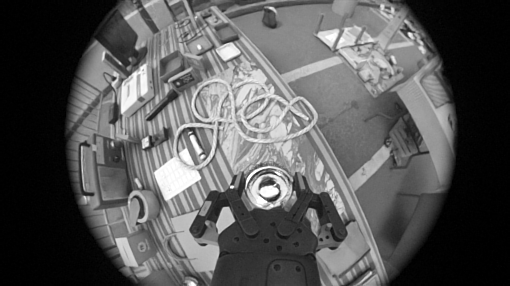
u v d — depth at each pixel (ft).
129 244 0.636
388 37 4.283
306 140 1.162
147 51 1.691
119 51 1.099
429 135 1.459
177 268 0.819
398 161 3.143
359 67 4.278
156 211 0.943
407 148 2.987
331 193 1.024
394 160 3.297
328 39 4.728
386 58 4.731
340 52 4.466
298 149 1.142
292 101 1.232
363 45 4.919
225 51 1.493
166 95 1.253
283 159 1.122
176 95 1.295
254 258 0.178
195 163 1.130
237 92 1.313
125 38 1.228
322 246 0.272
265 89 1.279
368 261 0.779
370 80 4.239
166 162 1.134
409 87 1.589
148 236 0.888
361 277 0.680
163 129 1.146
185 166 1.085
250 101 1.240
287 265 0.164
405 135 2.926
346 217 0.953
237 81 1.353
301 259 0.181
